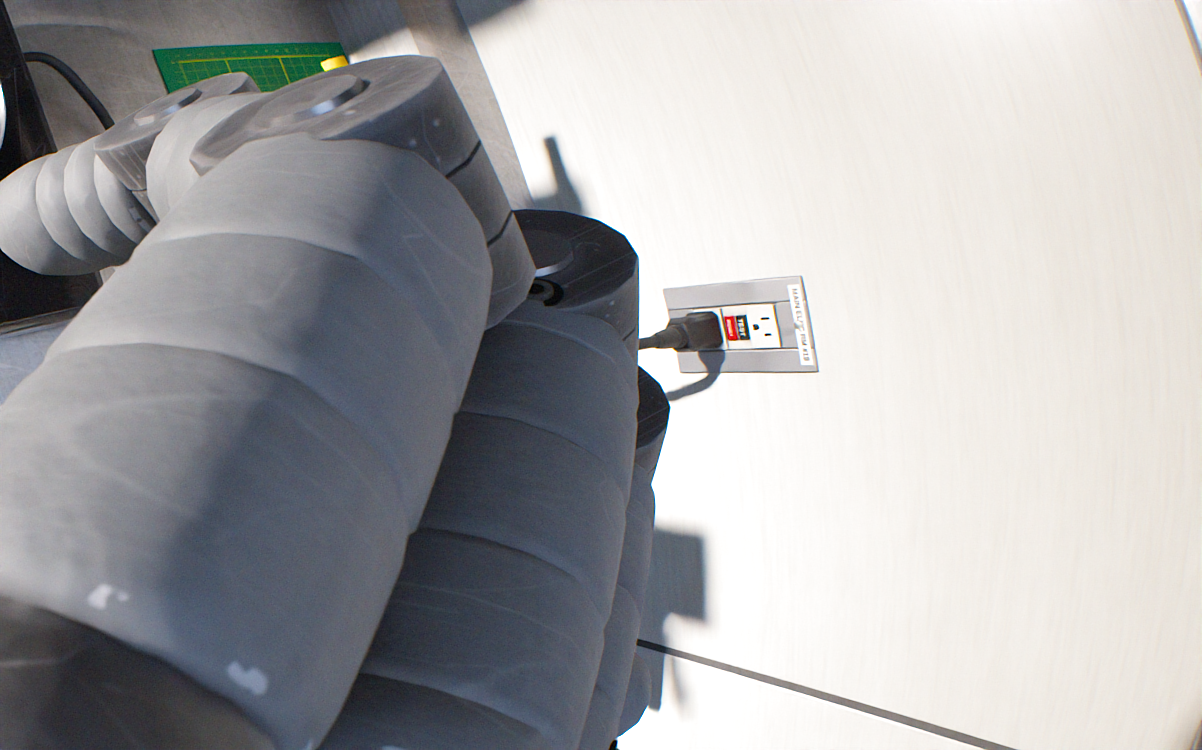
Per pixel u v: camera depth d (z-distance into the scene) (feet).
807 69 0.999
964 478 1.055
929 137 0.851
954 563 1.120
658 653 2.032
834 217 1.118
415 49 1.758
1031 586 0.958
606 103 1.480
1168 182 0.475
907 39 0.781
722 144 1.270
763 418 1.483
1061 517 0.870
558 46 1.502
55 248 0.209
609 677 0.168
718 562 1.744
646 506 0.198
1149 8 0.345
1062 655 0.908
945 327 0.993
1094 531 0.808
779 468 1.487
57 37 1.761
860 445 1.267
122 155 0.169
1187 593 0.639
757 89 1.123
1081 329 0.733
